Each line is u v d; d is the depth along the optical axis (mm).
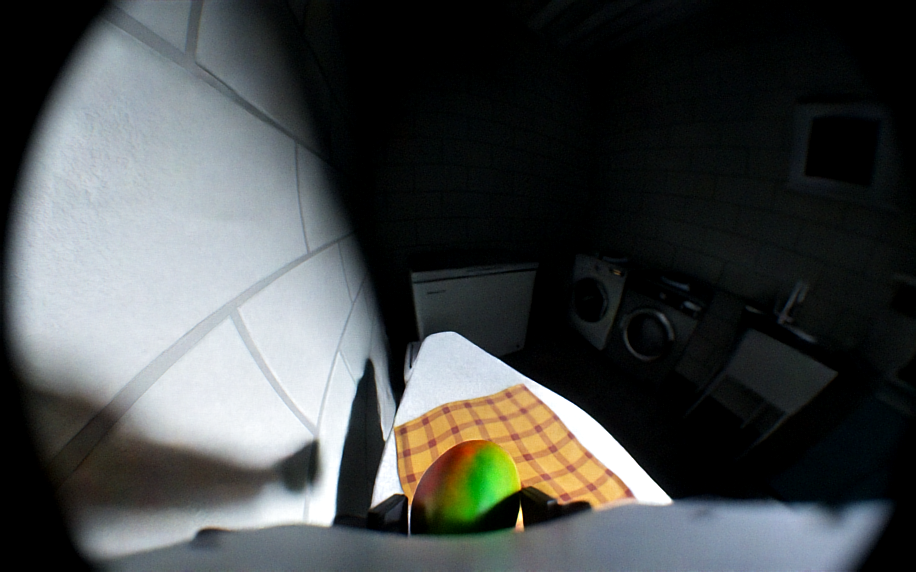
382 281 1556
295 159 218
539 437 249
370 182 1153
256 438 98
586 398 1197
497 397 324
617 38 740
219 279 95
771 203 414
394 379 1220
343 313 475
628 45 770
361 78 555
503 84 1163
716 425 689
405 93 986
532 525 53
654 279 1108
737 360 539
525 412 293
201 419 53
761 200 472
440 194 1448
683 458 611
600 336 1631
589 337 1765
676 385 1126
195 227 65
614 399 1148
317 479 156
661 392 1106
